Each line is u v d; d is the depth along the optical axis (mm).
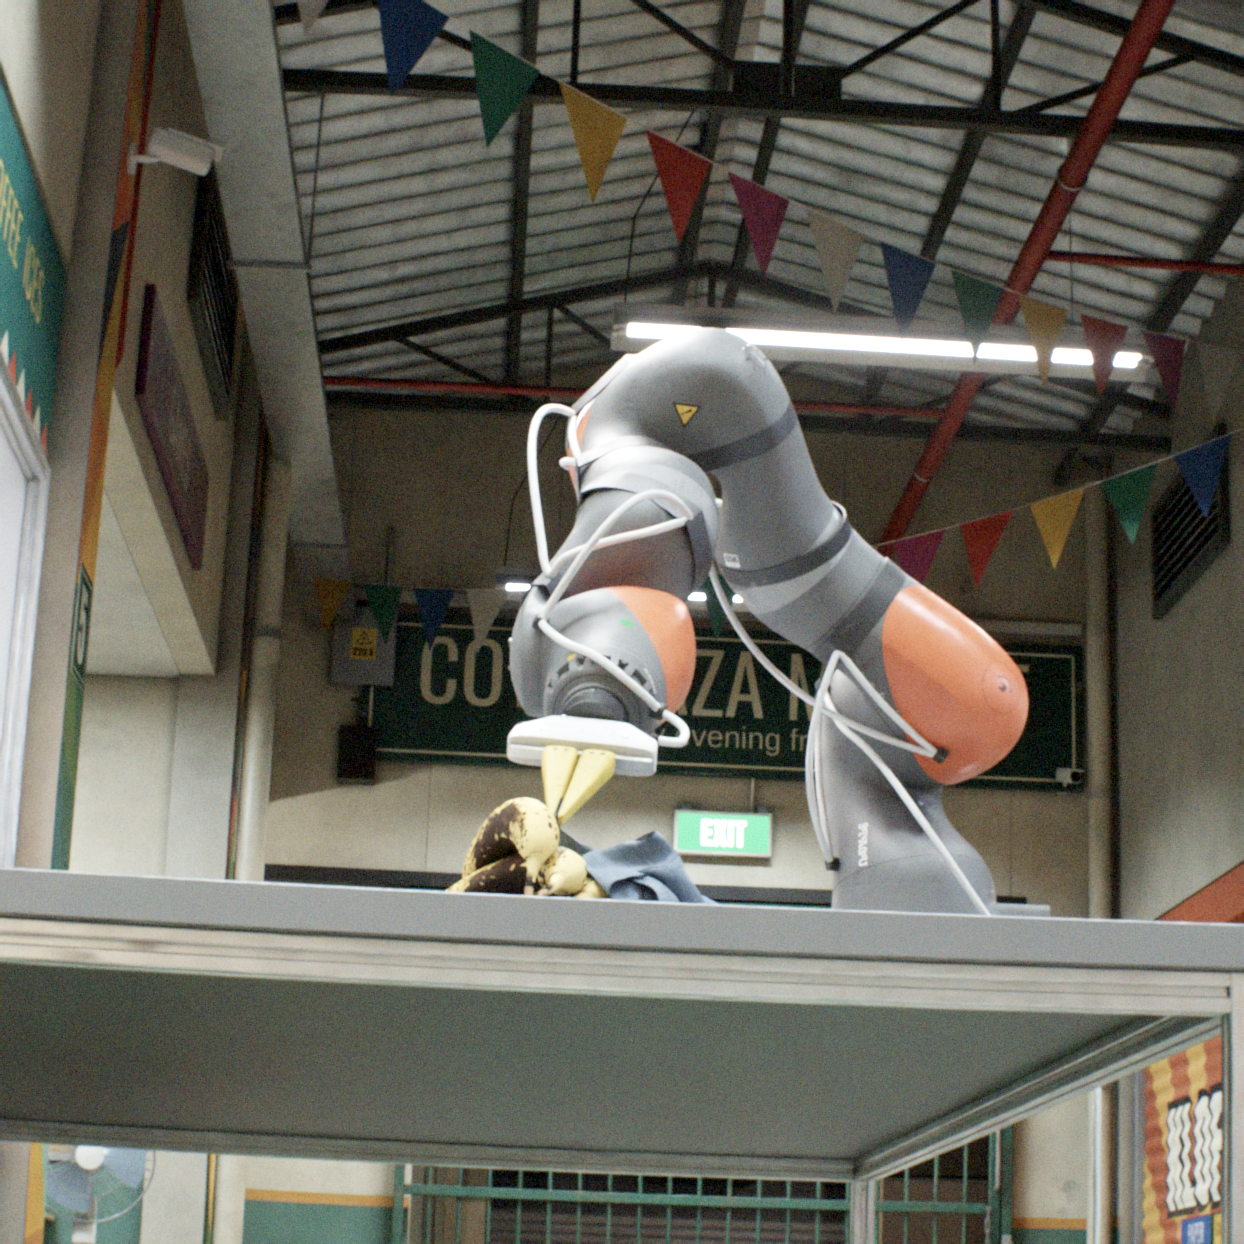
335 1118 3365
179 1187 8275
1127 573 10773
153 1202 8257
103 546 7368
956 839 2727
